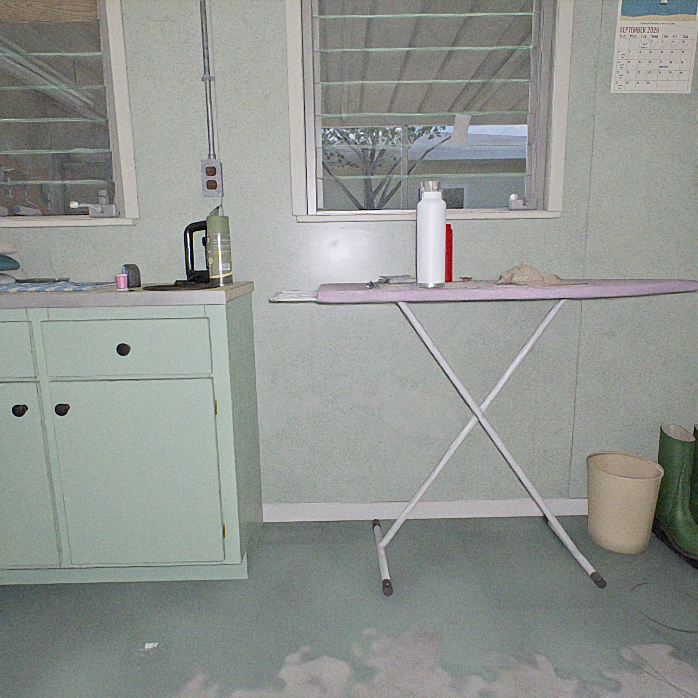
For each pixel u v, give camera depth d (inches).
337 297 50.48
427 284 51.95
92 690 45.01
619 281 57.97
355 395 70.00
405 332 68.47
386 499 72.88
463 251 66.59
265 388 69.66
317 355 68.90
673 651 48.20
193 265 63.82
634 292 52.68
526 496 73.06
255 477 66.89
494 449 71.69
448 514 72.92
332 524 71.98
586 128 63.98
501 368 69.54
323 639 50.49
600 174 65.02
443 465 62.92
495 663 47.18
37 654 49.23
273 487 72.34
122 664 47.83
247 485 61.15
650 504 62.21
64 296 49.06
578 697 43.42
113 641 50.72
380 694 44.08
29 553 55.20
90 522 54.62
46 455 53.31
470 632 51.07
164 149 63.83
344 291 50.68
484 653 48.38
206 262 62.51
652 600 55.24
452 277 60.70
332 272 66.89
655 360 69.60
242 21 61.27
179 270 66.60
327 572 61.13
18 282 61.63
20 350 51.11
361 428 70.88
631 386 70.23
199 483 53.95
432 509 72.74
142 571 59.84
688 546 62.59
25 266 66.27
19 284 60.36
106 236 65.70
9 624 53.35
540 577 59.47
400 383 69.76
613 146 64.41
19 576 59.77
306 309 67.74
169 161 64.10
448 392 70.08
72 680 46.11
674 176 65.17
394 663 47.39
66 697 44.34
